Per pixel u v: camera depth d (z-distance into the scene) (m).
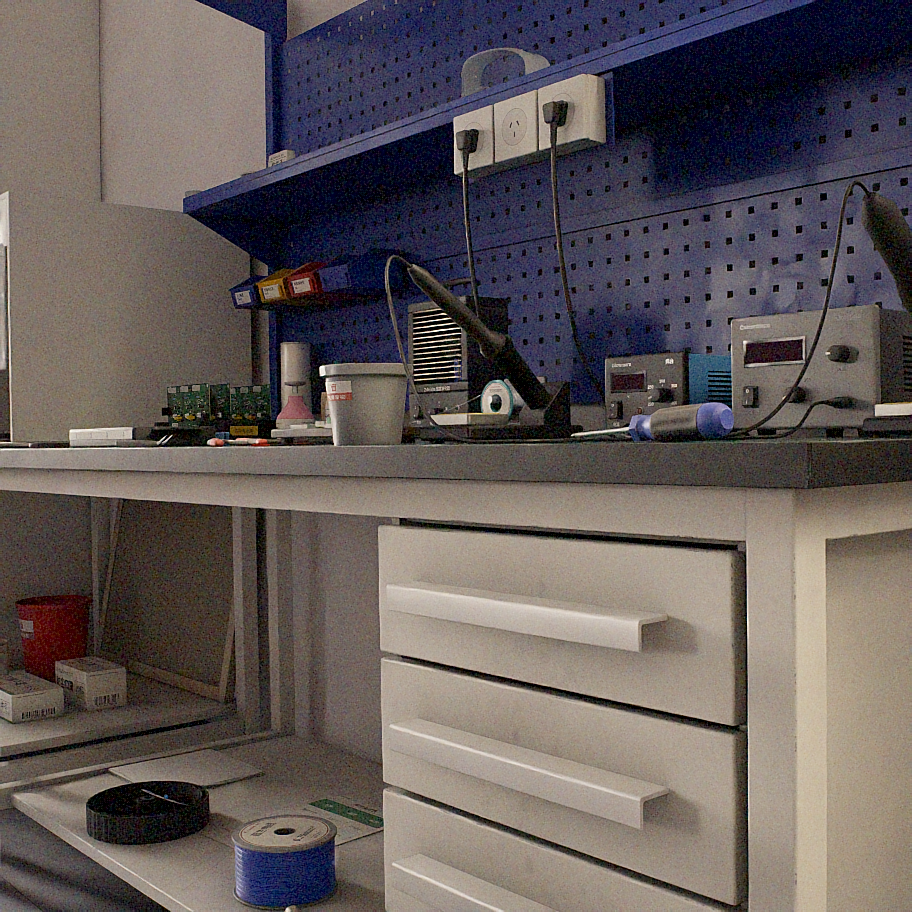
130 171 3.195
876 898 0.933
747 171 1.597
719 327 1.640
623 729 0.884
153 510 3.058
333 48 2.354
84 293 2.393
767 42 1.376
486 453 0.949
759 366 1.229
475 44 2.022
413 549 1.077
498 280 1.991
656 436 0.867
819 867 0.785
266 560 2.684
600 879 0.905
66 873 2.124
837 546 0.890
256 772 2.195
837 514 0.805
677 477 0.799
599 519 0.901
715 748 0.818
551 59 1.881
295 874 1.567
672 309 1.704
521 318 1.950
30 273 2.318
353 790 2.098
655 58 1.433
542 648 0.949
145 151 3.121
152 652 2.932
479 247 2.015
